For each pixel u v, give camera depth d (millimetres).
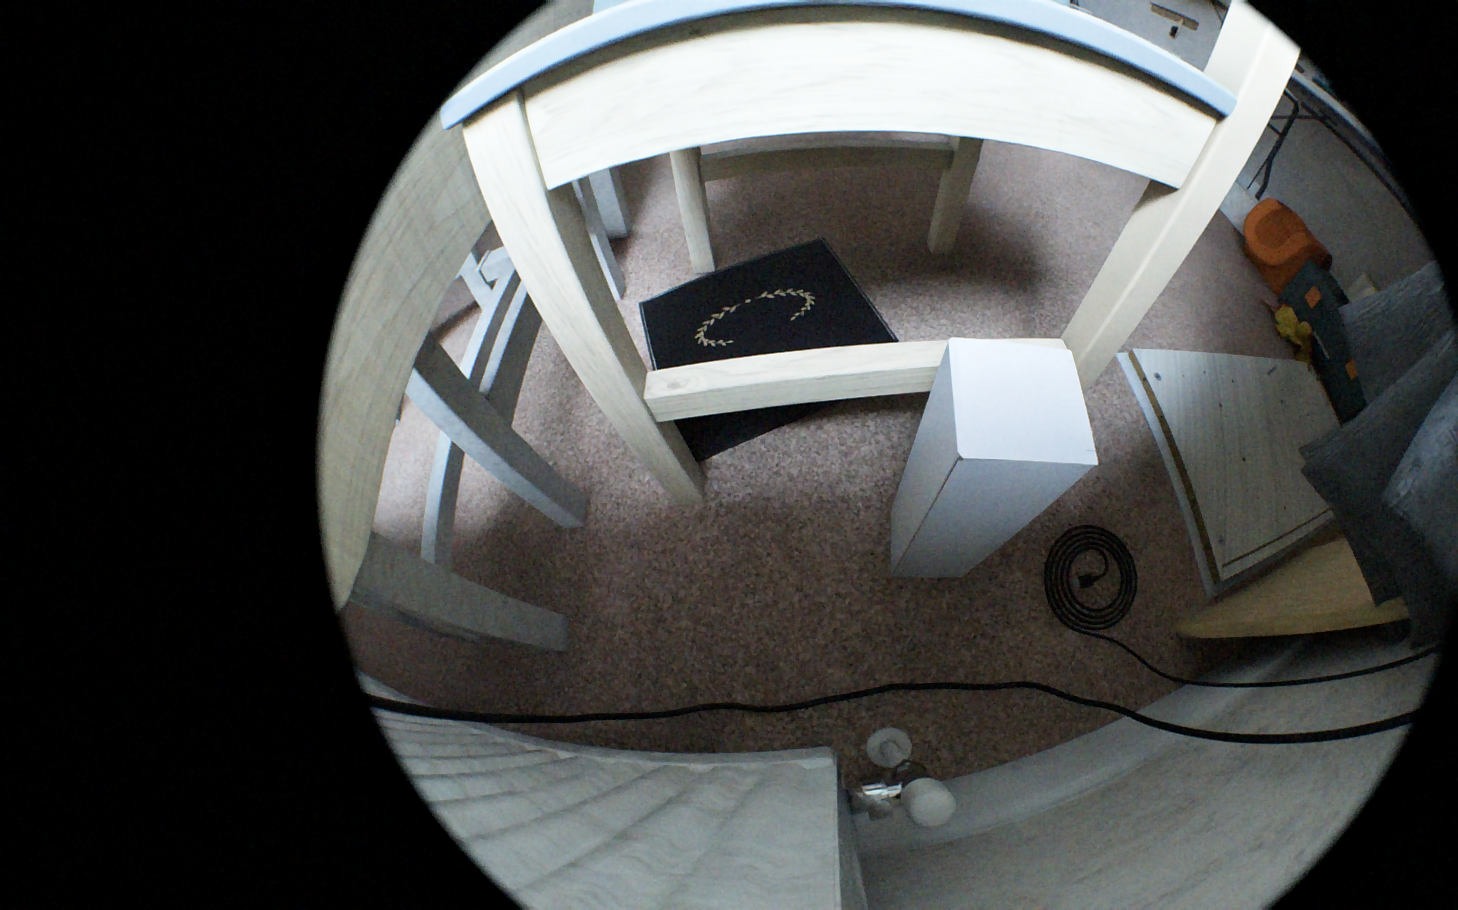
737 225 647
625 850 70
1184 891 85
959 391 221
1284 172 967
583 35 60
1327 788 83
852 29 103
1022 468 216
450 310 522
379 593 106
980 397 220
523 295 297
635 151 127
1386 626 159
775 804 132
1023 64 122
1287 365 697
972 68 125
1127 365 609
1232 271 853
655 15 67
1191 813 156
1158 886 100
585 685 347
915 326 586
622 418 287
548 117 91
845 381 319
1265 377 655
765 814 119
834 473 485
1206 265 825
